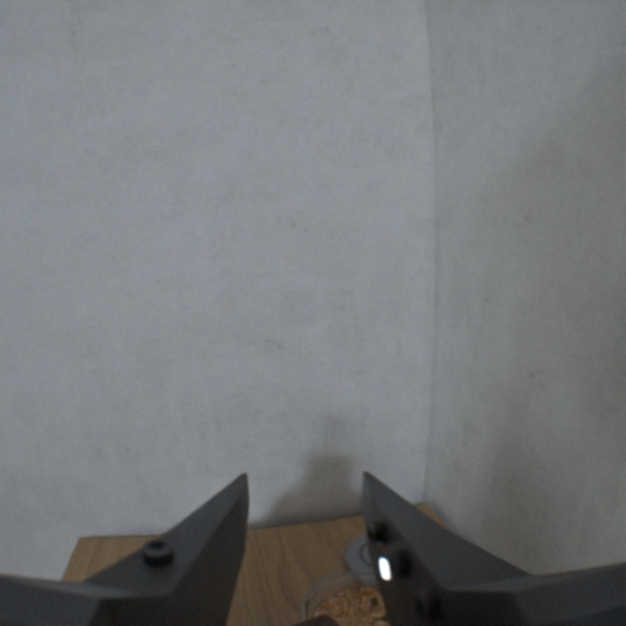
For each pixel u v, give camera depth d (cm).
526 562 34.7
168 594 5.9
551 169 32.0
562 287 31.9
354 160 49.4
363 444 54.1
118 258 45.0
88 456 46.7
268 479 51.9
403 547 7.8
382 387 53.7
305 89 47.0
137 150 43.9
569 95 28.6
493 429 41.6
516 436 37.8
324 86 47.5
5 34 38.3
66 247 43.5
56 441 45.6
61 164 42.2
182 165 45.3
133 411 47.3
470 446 45.8
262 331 49.5
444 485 51.4
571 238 30.5
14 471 44.7
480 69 39.7
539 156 33.2
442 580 6.2
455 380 49.2
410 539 7.7
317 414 52.2
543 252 33.9
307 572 41.1
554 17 28.3
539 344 34.9
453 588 6.0
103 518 47.9
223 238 47.3
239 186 46.9
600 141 26.4
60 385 45.0
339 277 50.7
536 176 33.9
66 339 44.7
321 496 53.8
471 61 41.1
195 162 45.5
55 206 42.7
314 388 51.7
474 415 45.1
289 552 44.6
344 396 52.7
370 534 9.1
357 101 48.5
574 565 28.6
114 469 47.5
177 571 6.6
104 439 46.9
